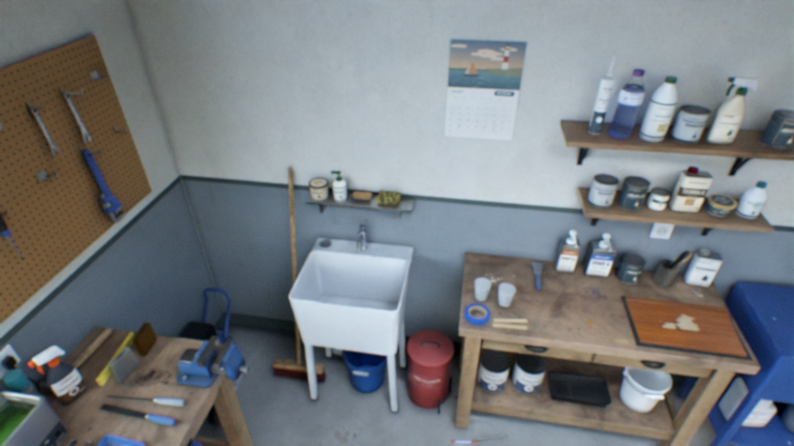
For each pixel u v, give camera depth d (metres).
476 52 1.906
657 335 2.014
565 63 1.877
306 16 1.945
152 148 2.302
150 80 2.243
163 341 1.967
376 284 2.587
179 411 1.703
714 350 1.949
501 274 2.361
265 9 1.958
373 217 2.485
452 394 2.778
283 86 2.143
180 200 2.566
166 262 2.496
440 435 2.572
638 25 1.757
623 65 1.845
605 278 2.331
